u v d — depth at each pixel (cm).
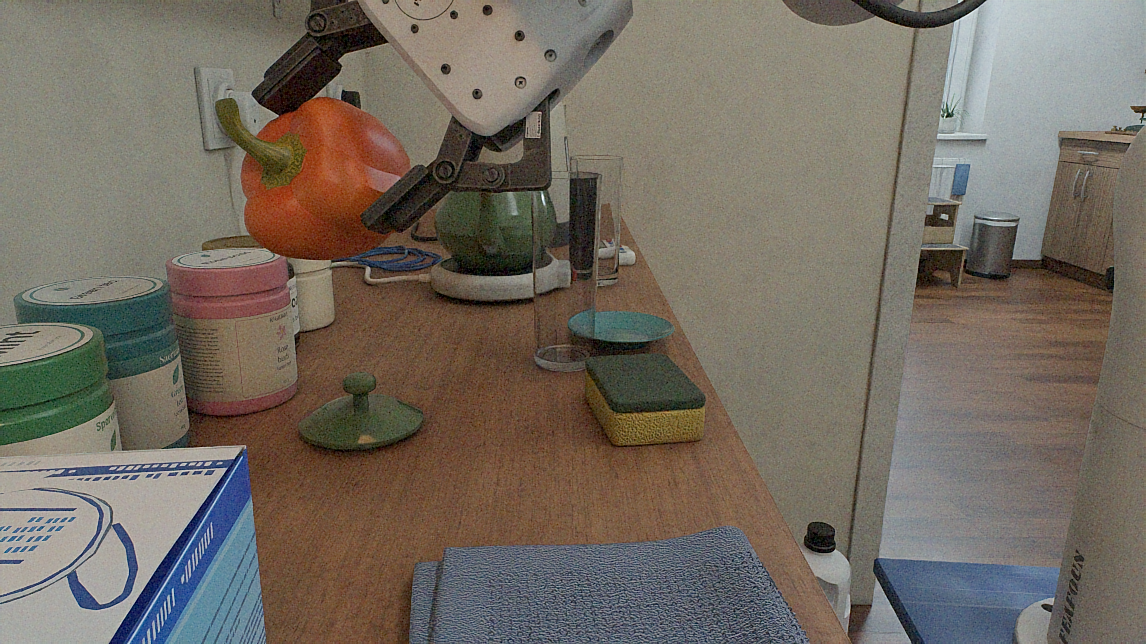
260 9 95.7
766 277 161.9
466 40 35.9
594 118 152.3
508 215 83.7
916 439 270.4
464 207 84.2
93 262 61.4
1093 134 481.9
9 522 20.3
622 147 154.0
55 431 36.2
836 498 176.4
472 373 65.3
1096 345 375.7
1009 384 323.4
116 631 16.9
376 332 75.8
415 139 152.7
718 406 59.2
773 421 170.9
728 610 33.8
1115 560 39.8
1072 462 256.0
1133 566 39.1
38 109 55.1
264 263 55.2
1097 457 40.6
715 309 163.6
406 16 36.3
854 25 148.8
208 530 21.5
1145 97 511.2
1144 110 475.8
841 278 162.3
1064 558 43.8
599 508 44.5
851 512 177.5
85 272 60.4
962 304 445.1
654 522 43.2
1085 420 289.1
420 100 150.7
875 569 54.4
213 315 53.8
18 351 36.4
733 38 148.9
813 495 176.1
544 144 37.5
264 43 96.9
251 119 82.5
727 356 166.5
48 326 40.2
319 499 45.1
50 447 36.1
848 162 155.8
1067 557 43.3
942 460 255.3
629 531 42.2
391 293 90.2
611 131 153.1
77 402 37.0
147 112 69.4
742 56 149.8
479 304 86.2
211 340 54.2
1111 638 40.4
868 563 179.7
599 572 36.8
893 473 245.9
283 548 40.3
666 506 44.8
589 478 47.9
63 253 57.8
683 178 155.9
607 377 55.6
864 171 156.4
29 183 54.1
